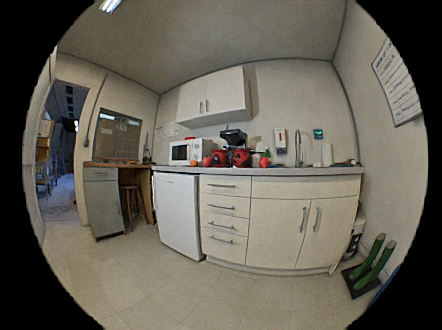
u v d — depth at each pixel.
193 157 1.113
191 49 1.093
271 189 0.675
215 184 0.777
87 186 0.621
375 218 0.355
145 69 1.264
